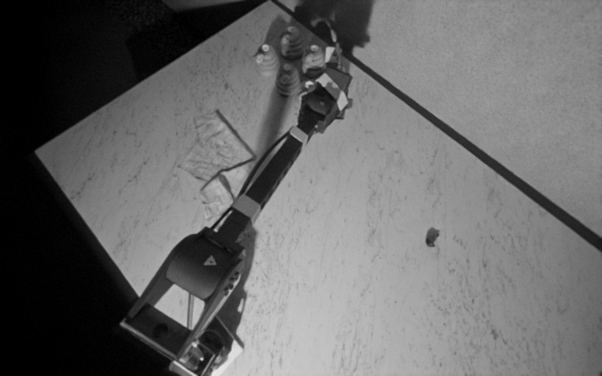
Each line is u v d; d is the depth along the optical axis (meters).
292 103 0.960
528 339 0.712
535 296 0.750
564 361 0.696
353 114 0.949
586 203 0.810
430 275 0.764
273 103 0.958
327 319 0.718
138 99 0.951
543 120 0.728
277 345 0.695
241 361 0.680
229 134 0.898
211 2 1.650
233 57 1.028
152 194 0.830
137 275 0.746
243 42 1.056
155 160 0.870
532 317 0.731
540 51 0.622
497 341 0.709
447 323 0.722
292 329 0.708
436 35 0.774
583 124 0.666
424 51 0.838
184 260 0.289
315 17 1.082
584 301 0.749
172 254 0.291
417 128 0.935
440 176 0.873
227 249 0.344
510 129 0.817
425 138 0.921
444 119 0.977
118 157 0.871
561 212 0.899
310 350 0.692
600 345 0.711
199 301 0.727
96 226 0.791
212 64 1.014
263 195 0.370
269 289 0.741
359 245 0.789
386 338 0.706
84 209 0.808
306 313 0.722
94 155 0.871
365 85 0.995
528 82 0.688
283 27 1.089
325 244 0.788
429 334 0.711
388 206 0.833
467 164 0.890
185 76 0.991
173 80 0.984
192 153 0.880
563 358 0.699
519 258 0.786
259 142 0.902
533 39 0.616
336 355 0.690
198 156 0.876
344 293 0.742
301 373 0.674
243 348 0.688
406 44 0.867
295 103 0.921
